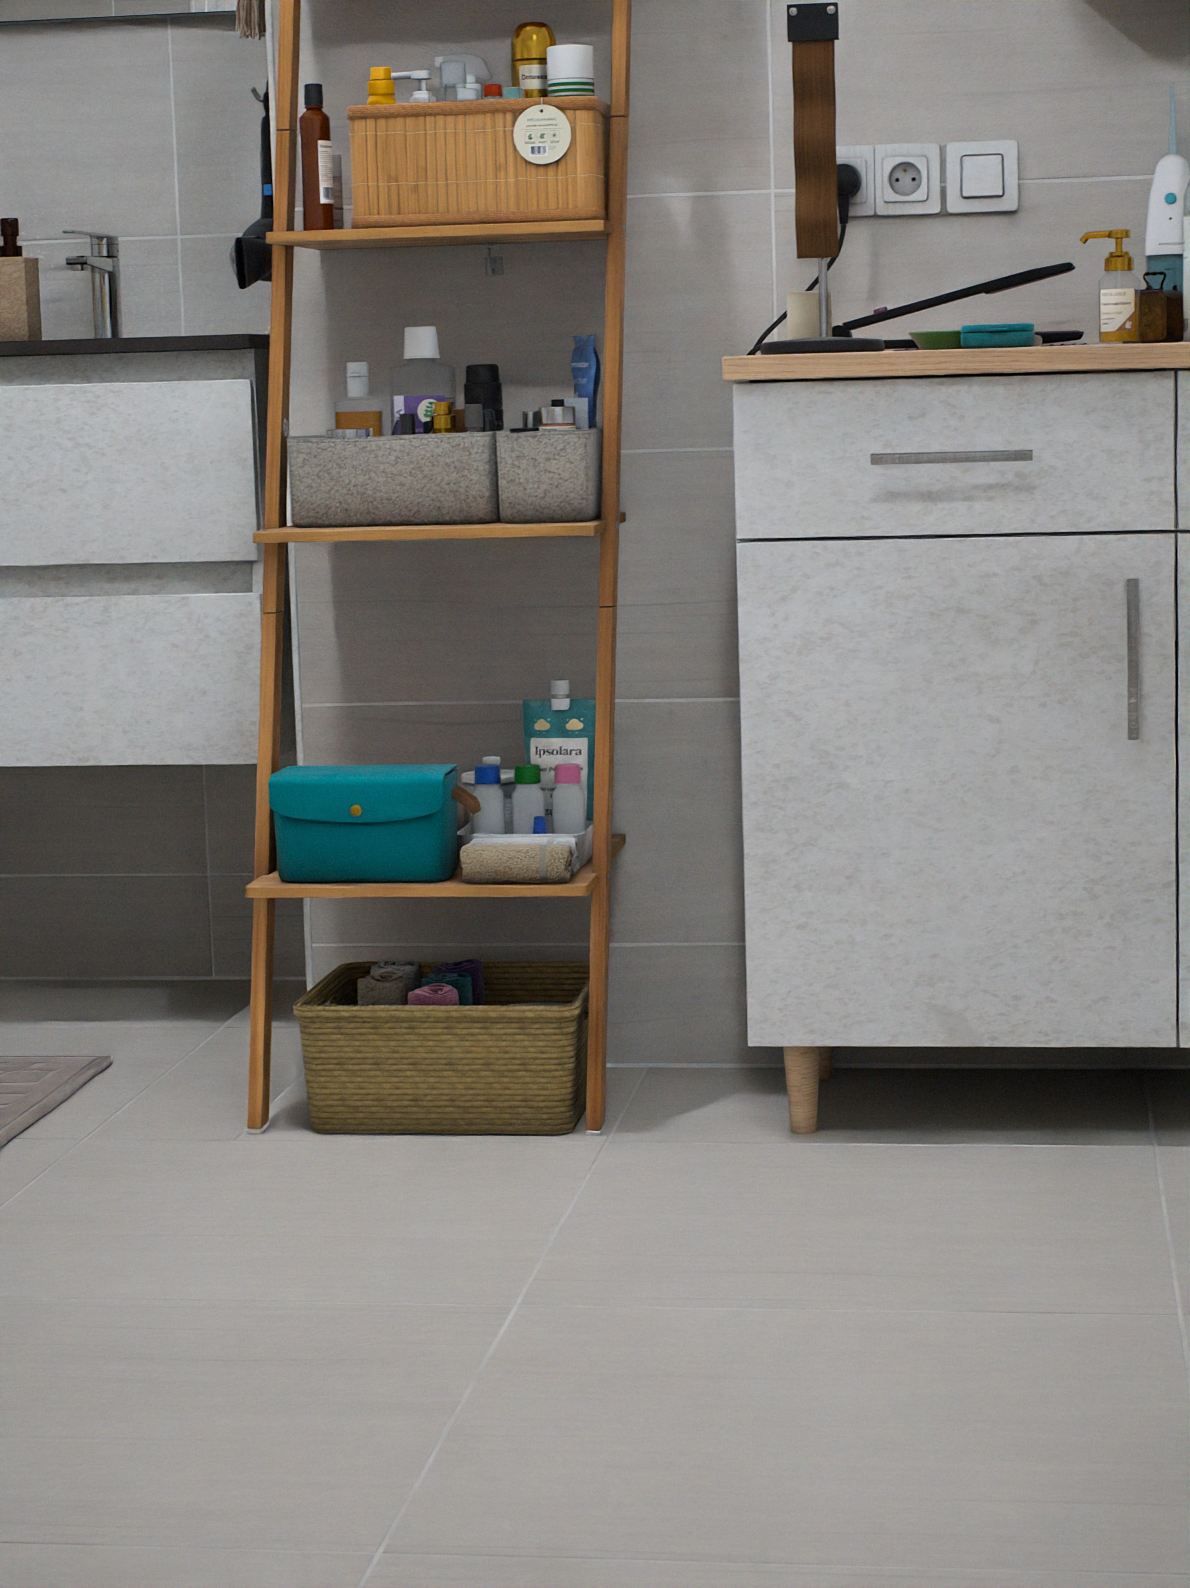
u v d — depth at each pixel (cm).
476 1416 252.0
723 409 365.4
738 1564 219.1
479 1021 343.1
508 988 368.1
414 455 346.6
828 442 325.4
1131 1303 277.1
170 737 390.3
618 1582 216.5
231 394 383.1
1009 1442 242.3
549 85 344.8
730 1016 375.5
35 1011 422.6
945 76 356.4
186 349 382.2
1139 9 352.3
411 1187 324.4
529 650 372.8
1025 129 356.0
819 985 333.6
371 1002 354.8
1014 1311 275.8
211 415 383.8
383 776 340.0
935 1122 345.7
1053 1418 247.5
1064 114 355.1
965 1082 364.6
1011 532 324.0
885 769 329.4
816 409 325.1
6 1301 287.8
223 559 386.2
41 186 429.2
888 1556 219.7
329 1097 347.3
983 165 356.3
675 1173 326.9
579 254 365.3
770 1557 220.2
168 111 425.2
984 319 359.6
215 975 441.6
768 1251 296.9
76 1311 284.0
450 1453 243.5
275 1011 417.9
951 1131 341.5
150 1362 268.5
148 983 440.2
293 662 377.0
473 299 367.9
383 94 347.1
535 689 373.3
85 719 391.6
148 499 386.5
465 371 369.2
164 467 385.6
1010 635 325.5
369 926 380.4
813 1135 341.5
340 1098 347.1
